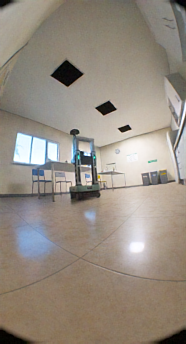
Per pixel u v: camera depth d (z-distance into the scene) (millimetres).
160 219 444
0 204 1067
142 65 1458
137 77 1823
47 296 89
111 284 130
